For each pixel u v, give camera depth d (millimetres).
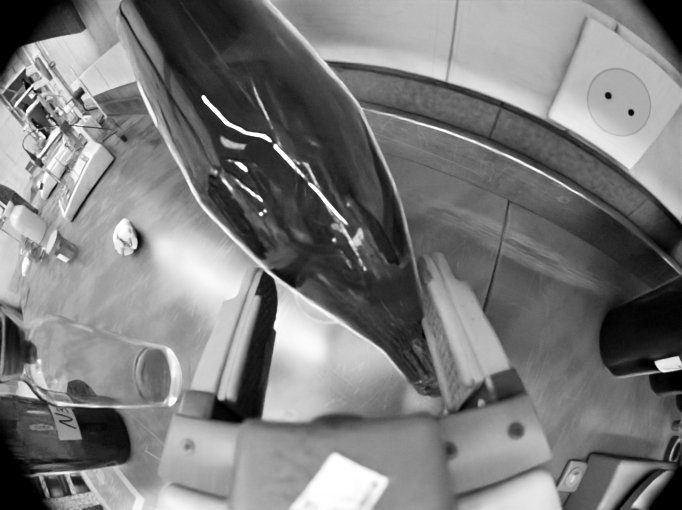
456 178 274
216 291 245
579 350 179
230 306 97
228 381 70
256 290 106
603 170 158
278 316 229
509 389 57
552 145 181
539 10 68
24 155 1013
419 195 268
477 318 83
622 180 147
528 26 82
